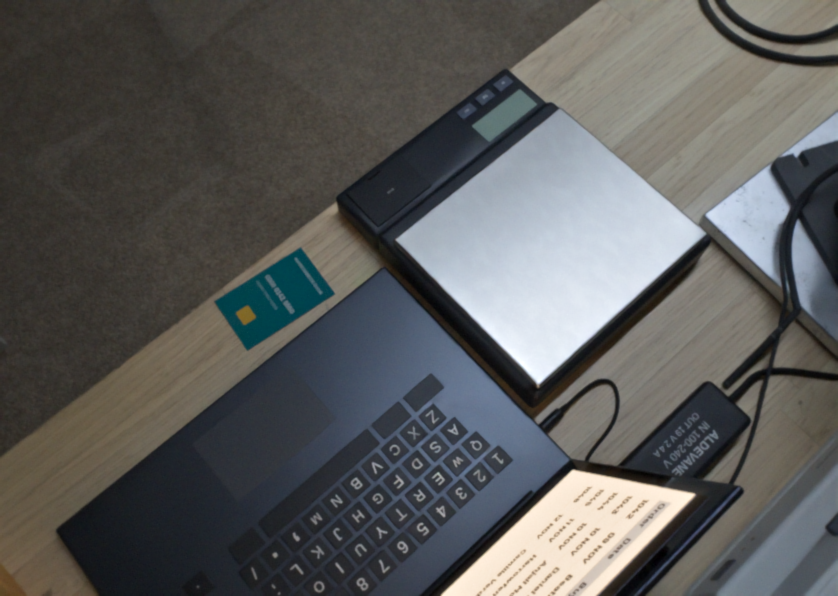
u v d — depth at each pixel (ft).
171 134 5.192
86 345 4.645
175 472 1.907
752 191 2.144
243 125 5.210
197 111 5.257
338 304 2.066
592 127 2.305
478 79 5.322
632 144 2.281
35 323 4.702
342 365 2.003
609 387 2.009
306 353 2.016
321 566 1.820
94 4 5.615
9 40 5.505
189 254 4.859
